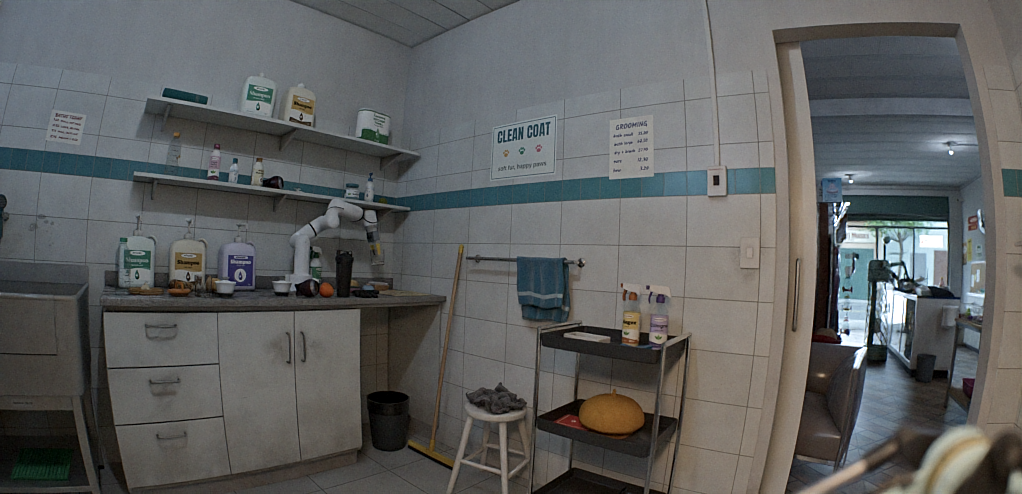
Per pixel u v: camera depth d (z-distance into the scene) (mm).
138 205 1560
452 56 2585
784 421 1454
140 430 1173
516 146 2204
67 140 1212
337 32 2399
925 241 6060
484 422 2059
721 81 1551
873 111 3354
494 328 2243
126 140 1477
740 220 1505
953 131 3413
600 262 1880
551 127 2072
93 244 1372
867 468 239
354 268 2601
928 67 2413
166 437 1235
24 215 1050
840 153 5365
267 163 2122
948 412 2194
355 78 2542
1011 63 707
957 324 2311
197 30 1698
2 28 753
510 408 1852
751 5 1457
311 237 2207
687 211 1642
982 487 125
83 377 979
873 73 2882
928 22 969
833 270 3783
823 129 4568
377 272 2738
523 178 2168
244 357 1575
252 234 2073
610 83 1886
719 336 1535
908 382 3217
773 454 1463
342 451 1957
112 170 1433
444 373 2470
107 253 1434
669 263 1682
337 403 1933
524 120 2181
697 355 1585
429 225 2604
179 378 1332
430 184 2619
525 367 2107
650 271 1732
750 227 1480
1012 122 763
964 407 1883
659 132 1724
